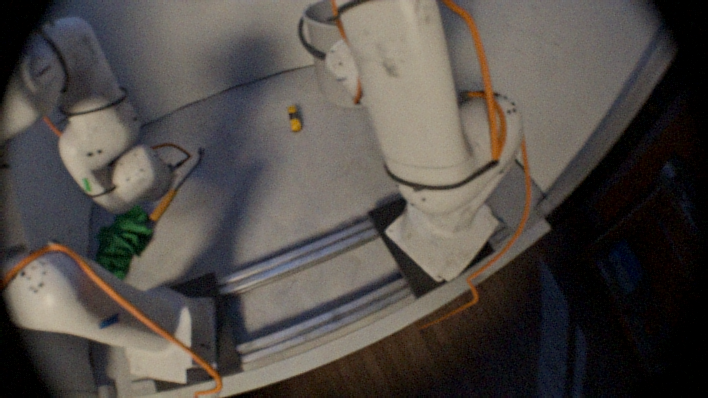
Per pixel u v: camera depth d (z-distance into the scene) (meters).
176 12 0.497
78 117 0.194
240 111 0.705
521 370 0.987
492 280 1.267
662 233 0.871
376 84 0.167
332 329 0.381
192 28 0.558
